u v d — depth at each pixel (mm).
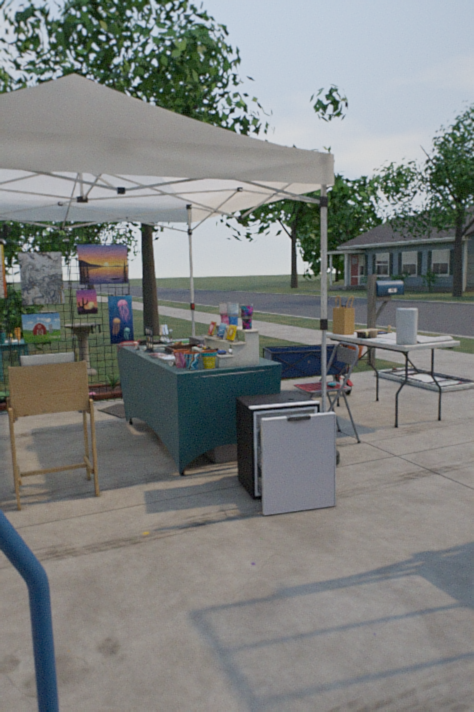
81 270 5774
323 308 3908
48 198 5640
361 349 8586
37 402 3367
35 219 5684
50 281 5665
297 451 3210
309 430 3211
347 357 4619
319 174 3724
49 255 5631
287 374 6149
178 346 4733
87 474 3837
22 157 2986
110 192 5680
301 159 3656
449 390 6306
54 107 3755
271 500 3212
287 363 6116
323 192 3792
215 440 3912
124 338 6044
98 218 5931
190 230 6248
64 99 3913
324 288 3891
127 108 4031
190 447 3826
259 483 3410
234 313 4110
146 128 3792
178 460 3842
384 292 8013
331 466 3279
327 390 4386
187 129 3890
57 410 3421
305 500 3267
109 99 4098
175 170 3330
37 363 3348
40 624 672
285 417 3170
